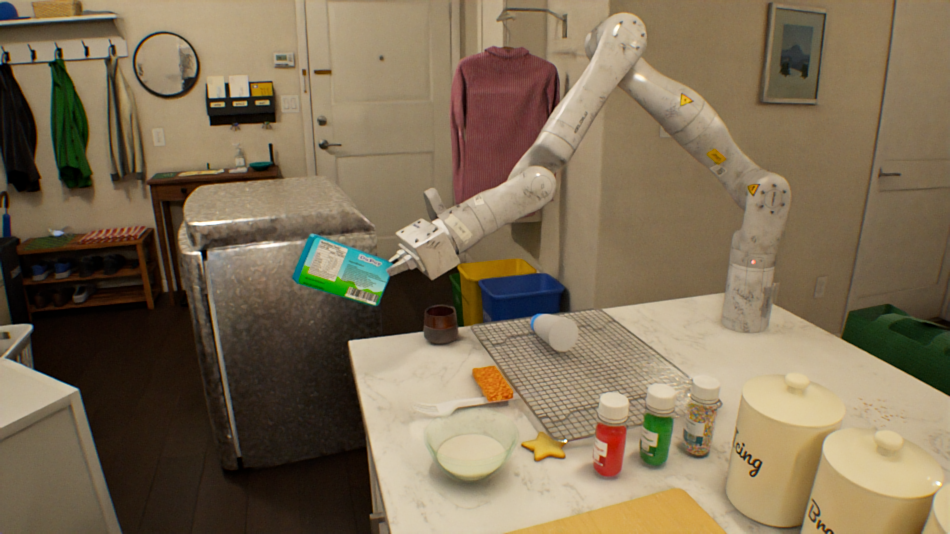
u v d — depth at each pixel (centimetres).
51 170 353.8
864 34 259.4
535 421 91.3
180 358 305.0
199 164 380.8
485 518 71.1
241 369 203.2
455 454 78.6
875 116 276.1
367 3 381.7
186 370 292.7
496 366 108.3
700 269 271.0
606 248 252.4
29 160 335.6
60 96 331.7
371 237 207.1
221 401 205.0
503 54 247.9
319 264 89.1
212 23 357.2
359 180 415.9
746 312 119.7
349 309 211.9
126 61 348.7
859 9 254.4
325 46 381.7
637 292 264.2
